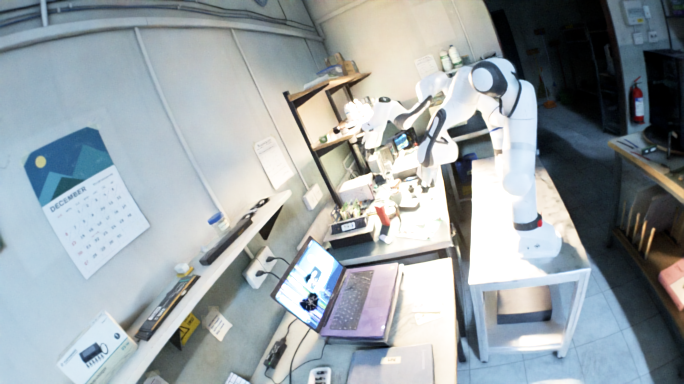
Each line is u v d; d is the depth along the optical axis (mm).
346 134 1430
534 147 675
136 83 626
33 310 246
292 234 1250
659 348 517
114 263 487
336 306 874
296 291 820
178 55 801
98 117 499
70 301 344
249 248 972
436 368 574
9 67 214
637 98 1511
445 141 979
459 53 2095
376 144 1424
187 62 842
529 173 677
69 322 323
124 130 581
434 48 2136
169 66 759
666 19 942
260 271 929
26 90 278
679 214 721
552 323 960
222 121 986
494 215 1133
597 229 1385
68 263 368
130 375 293
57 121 378
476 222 1153
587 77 3560
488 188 1357
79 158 438
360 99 2558
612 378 607
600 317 904
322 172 1560
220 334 724
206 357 645
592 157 2089
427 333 690
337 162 1959
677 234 743
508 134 703
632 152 806
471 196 2169
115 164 544
